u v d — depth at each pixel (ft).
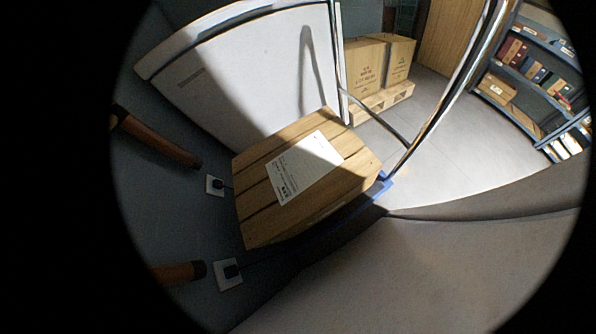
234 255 0.739
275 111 1.652
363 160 1.066
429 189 2.125
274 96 1.490
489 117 3.209
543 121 2.077
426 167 2.404
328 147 1.158
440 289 0.166
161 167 0.471
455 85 0.423
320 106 2.137
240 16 0.651
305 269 1.286
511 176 1.911
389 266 0.435
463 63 0.347
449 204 0.555
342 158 1.088
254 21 0.765
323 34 1.277
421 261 0.328
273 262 1.130
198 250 0.455
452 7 2.716
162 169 0.475
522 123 2.486
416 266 0.320
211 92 0.910
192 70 0.648
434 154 2.567
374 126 3.146
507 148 2.403
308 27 1.118
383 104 3.268
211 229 0.699
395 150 2.704
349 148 1.145
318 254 1.592
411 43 2.565
